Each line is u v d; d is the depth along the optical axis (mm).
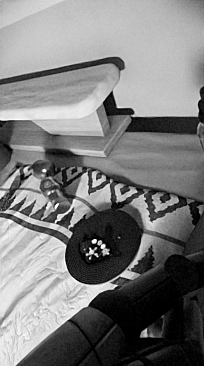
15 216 472
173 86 425
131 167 420
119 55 434
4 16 502
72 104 393
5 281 387
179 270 125
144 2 349
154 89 450
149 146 432
